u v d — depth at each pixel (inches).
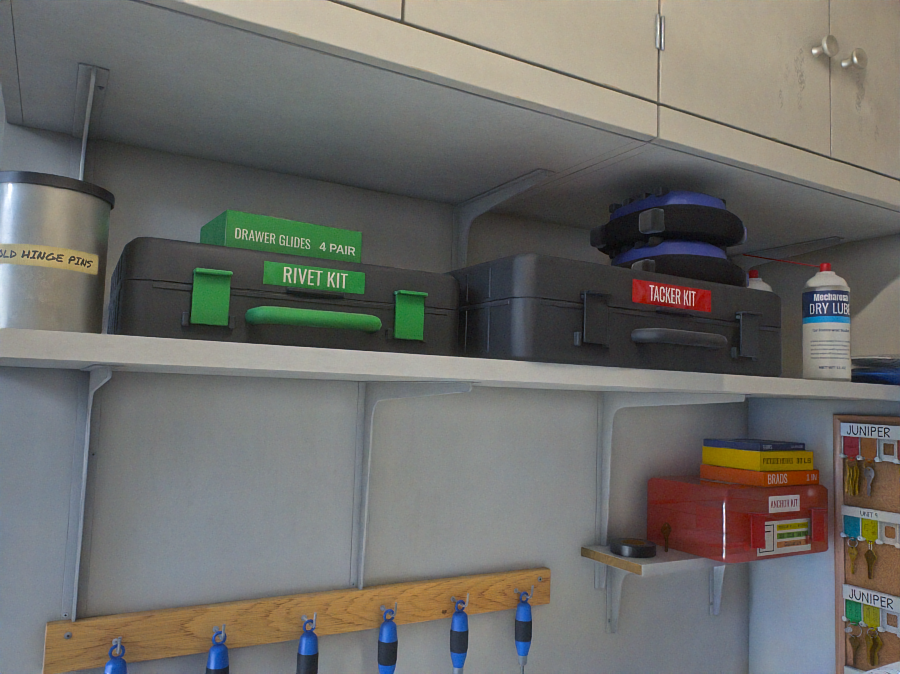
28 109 33.52
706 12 36.83
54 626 34.60
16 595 34.50
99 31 25.86
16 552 34.60
